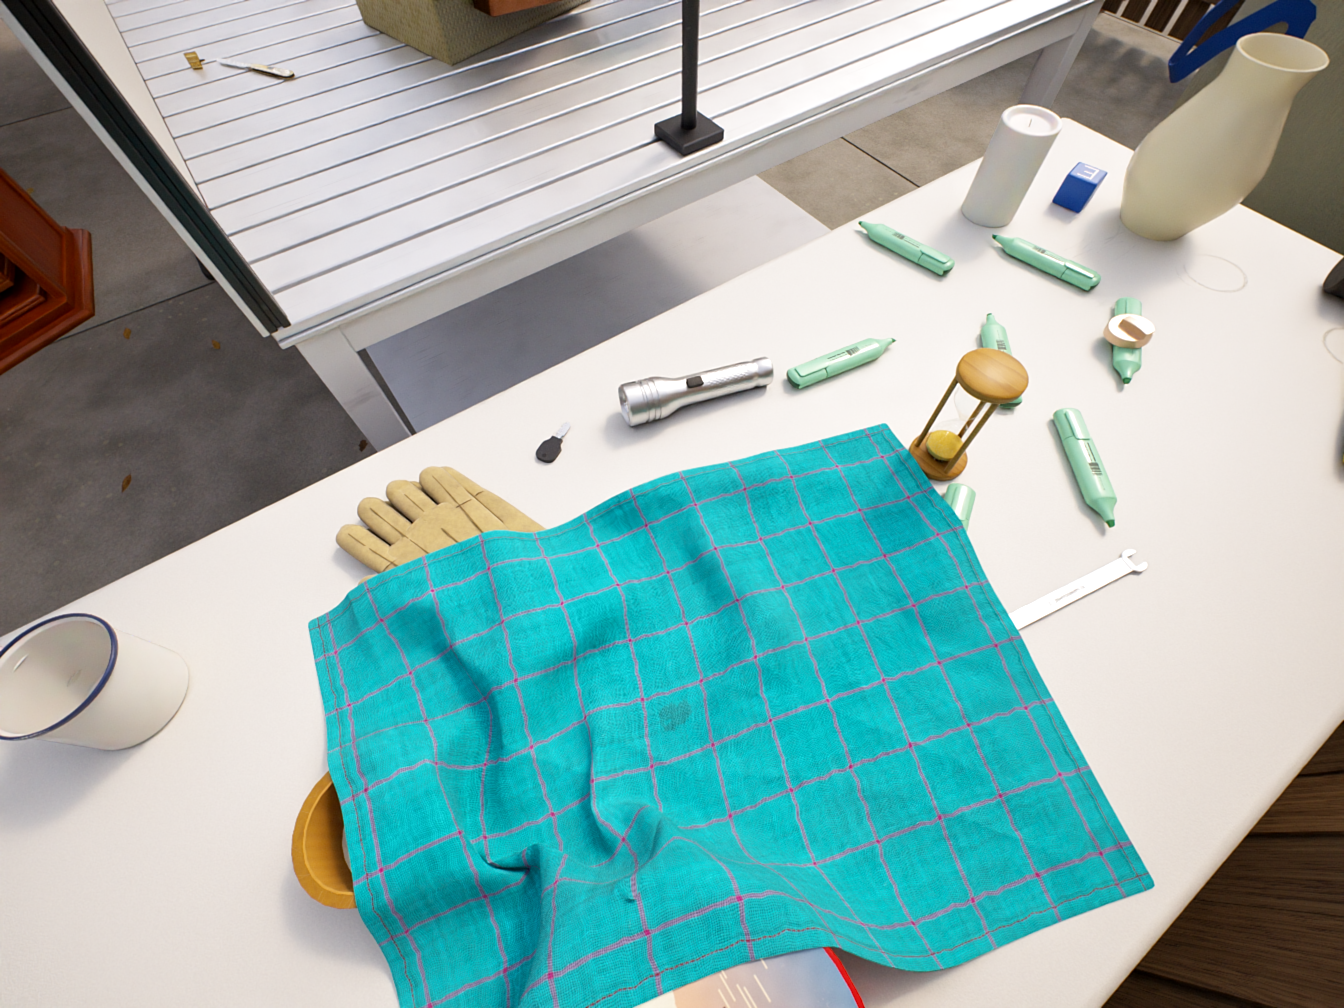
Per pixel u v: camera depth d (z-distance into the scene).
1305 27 1.293
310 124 0.704
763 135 0.697
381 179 0.648
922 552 0.516
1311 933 0.435
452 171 0.650
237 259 0.467
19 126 2.338
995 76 2.441
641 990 0.300
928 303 0.693
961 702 0.462
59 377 1.651
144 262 1.901
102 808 0.433
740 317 0.686
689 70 0.613
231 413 1.577
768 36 0.805
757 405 0.618
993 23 0.816
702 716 0.458
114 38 0.731
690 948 0.308
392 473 0.581
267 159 0.670
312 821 0.388
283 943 0.391
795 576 0.518
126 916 0.400
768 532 0.541
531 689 0.445
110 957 0.388
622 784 0.434
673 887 0.321
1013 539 0.535
